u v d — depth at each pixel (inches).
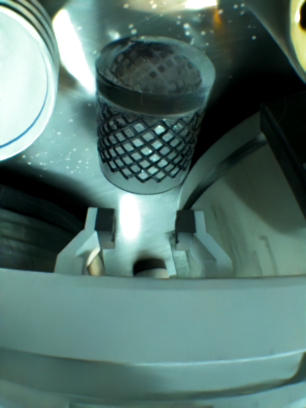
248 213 9.57
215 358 4.23
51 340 4.33
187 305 4.82
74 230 14.07
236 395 3.87
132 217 17.65
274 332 4.47
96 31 8.25
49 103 6.06
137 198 16.12
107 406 3.34
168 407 3.69
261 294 4.94
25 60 6.42
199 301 4.87
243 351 4.29
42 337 4.35
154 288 5.01
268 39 9.31
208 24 8.64
